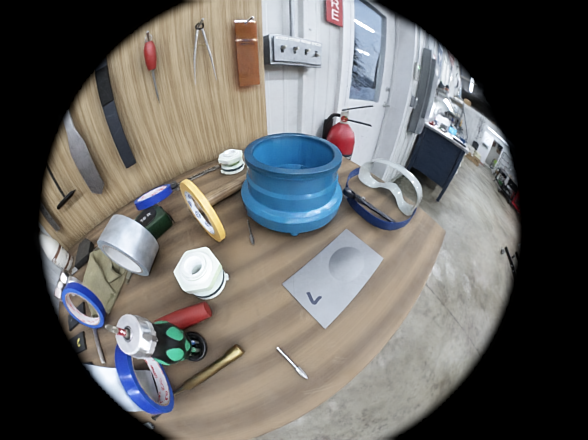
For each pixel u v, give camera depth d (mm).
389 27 444
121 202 339
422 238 263
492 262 941
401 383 554
